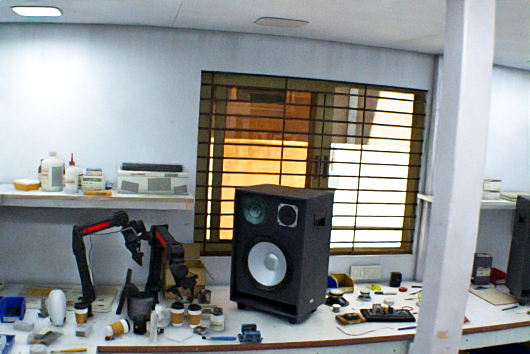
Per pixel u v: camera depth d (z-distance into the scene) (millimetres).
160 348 2305
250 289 2775
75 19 2629
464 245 1408
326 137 3301
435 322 1427
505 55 2947
